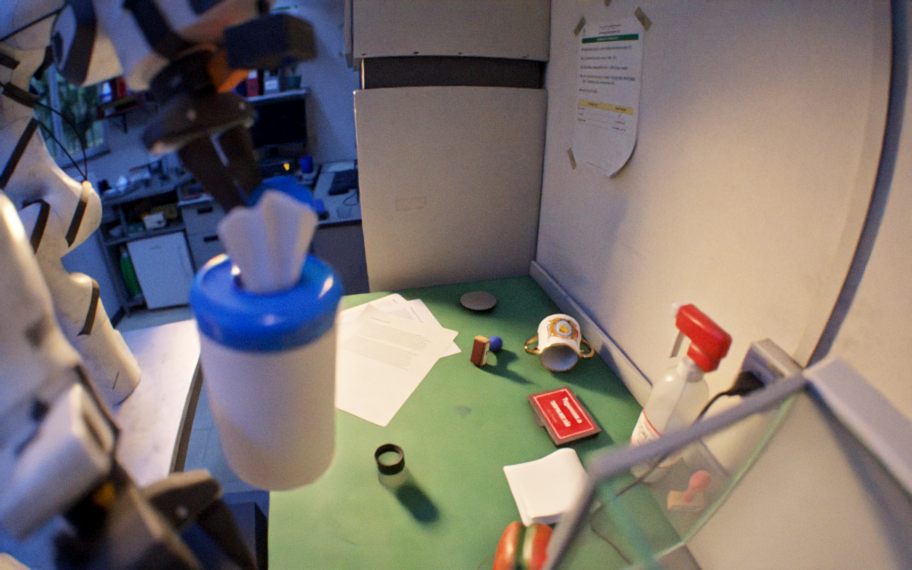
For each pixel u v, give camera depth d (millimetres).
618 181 659
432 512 461
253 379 227
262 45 195
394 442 562
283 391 241
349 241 1558
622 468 154
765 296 393
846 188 261
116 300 2102
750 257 409
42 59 282
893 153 196
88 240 1777
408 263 969
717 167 435
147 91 1766
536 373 702
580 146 755
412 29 694
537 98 837
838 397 173
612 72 597
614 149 648
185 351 682
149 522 110
